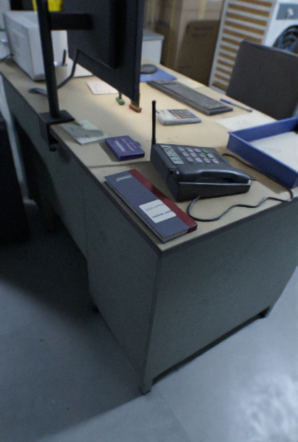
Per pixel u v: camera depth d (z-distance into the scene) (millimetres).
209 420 1072
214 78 2252
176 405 1100
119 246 847
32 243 1638
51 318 1317
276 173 809
